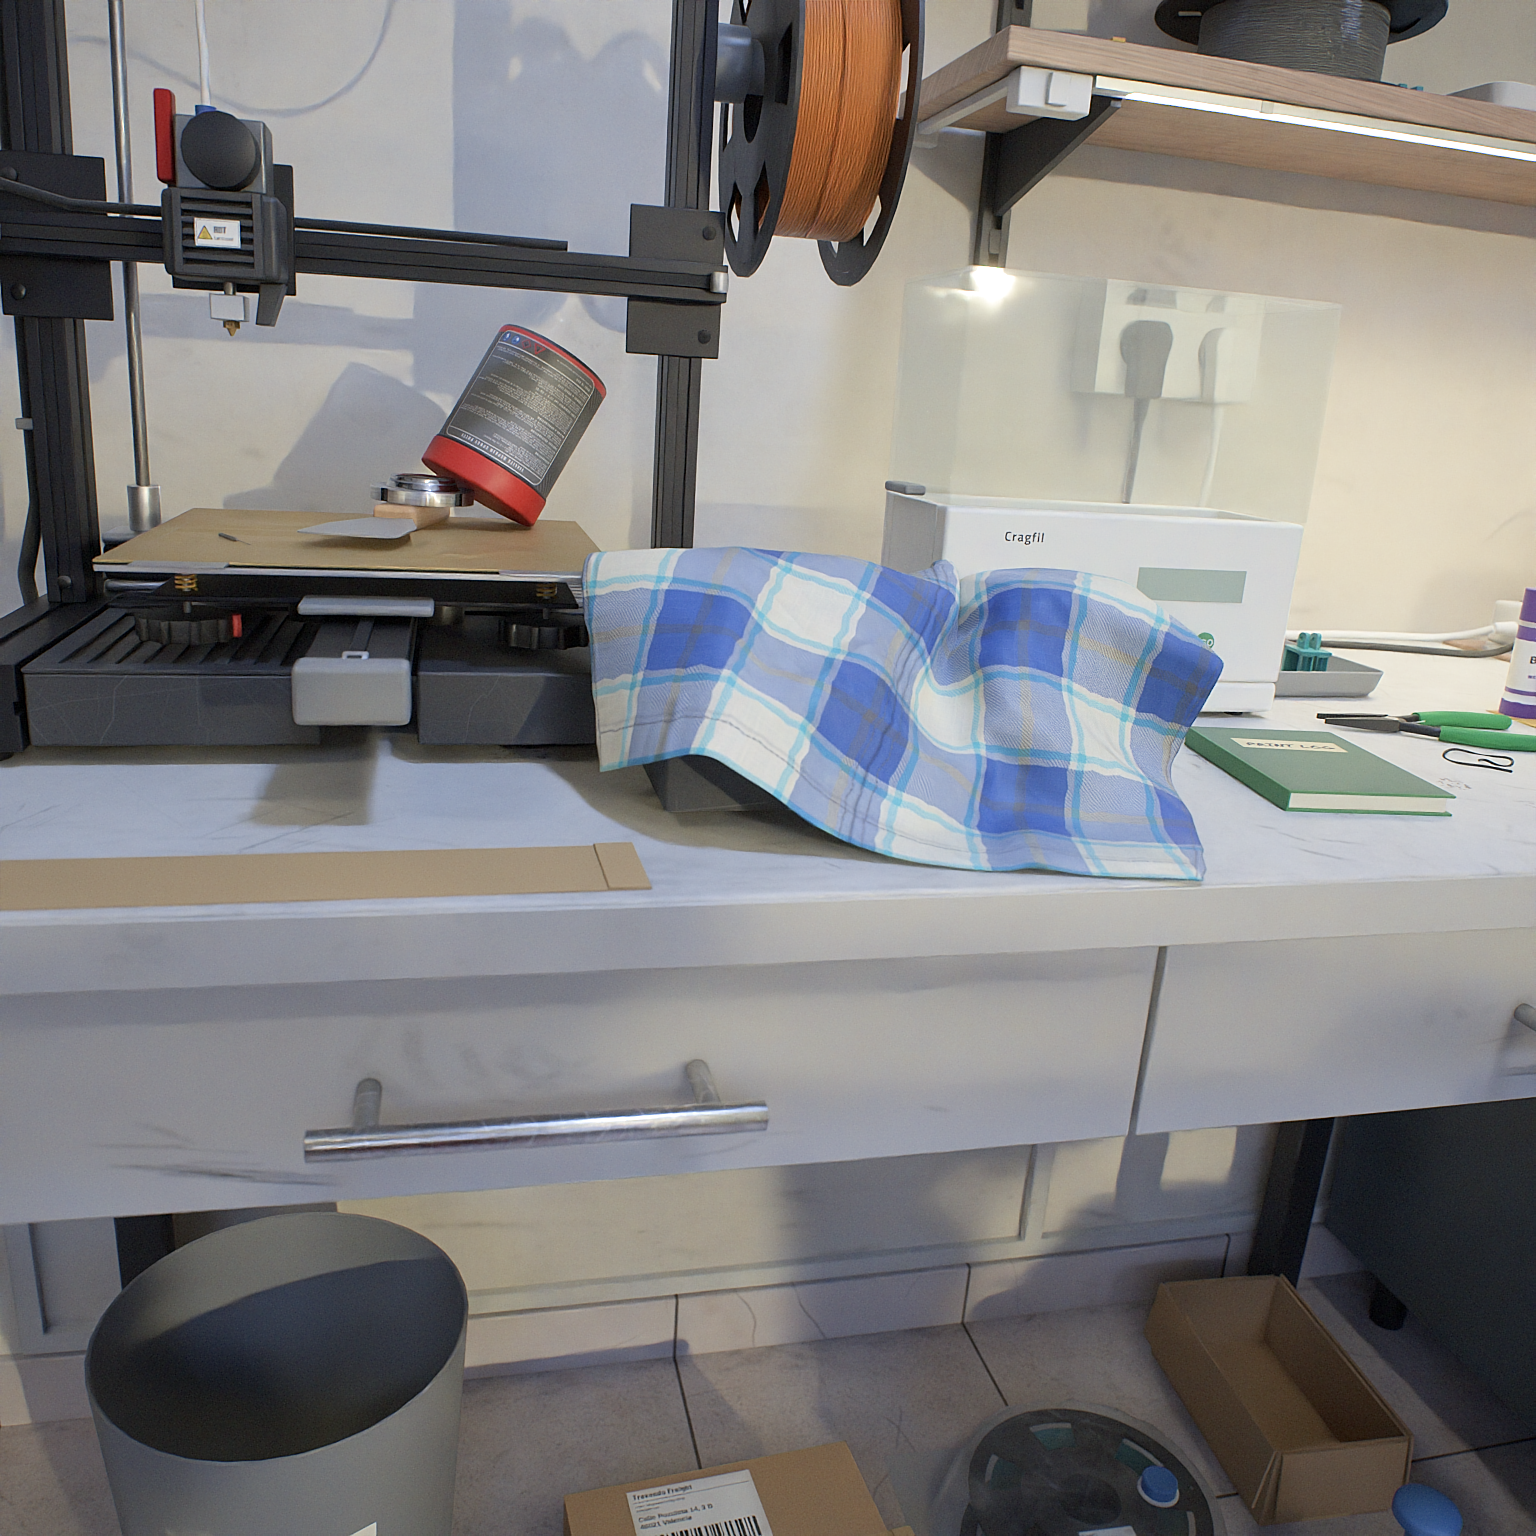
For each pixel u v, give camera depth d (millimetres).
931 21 961
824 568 594
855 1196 1264
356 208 909
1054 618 595
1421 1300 1249
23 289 641
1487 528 1209
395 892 456
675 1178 1209
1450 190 1064
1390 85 840
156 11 845
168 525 685
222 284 639
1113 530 758
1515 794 683
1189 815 588
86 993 452
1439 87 1069
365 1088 478
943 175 997
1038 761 577
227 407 927
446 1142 453
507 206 932
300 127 886
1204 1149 1353
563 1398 1195
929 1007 535
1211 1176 1366
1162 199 1043
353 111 890
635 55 922
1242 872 535
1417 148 921
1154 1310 1281
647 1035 509
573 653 656
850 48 650
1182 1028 570
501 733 612
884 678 561
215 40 858
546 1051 500
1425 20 888
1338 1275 1439
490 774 601
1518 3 1064
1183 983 563
